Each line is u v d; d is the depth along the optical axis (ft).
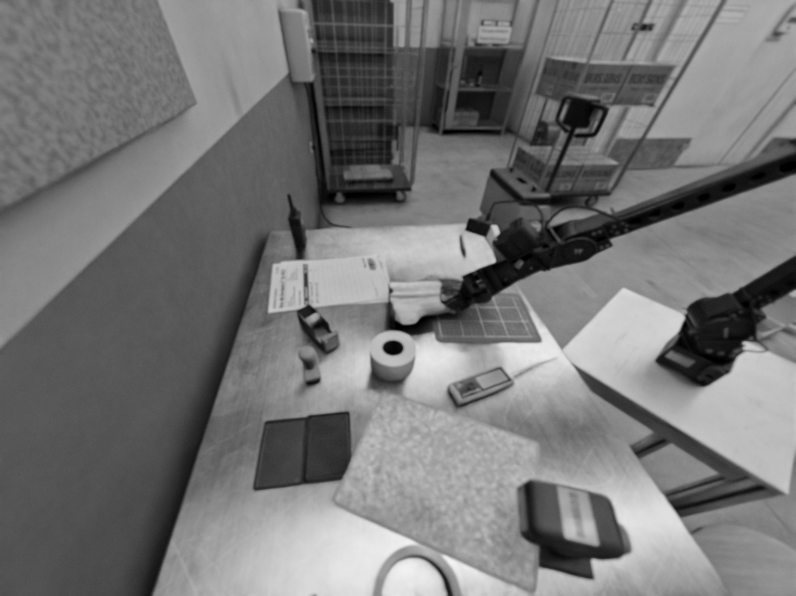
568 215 9.963
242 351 2.099
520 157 10.457
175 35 1.895
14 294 0.893
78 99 1.046
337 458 1.552
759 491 1.698
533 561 1.263
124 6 1.311
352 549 1.317
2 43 0.823
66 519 0.986
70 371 1.038
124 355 1.280
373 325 2.313
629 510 1.451
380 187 9.760
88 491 1.070
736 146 13.690
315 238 3.239
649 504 1.472
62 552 0.965
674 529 1.399
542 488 1.066
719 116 12.590
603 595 1.229
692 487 2.074
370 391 1.892
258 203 3.310
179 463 1.590
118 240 1.296
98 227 1.207
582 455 1.636
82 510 1.042
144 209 1.485
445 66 15.369
